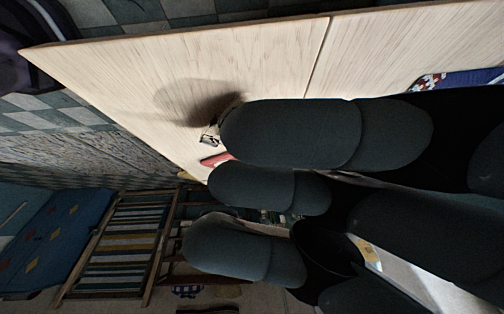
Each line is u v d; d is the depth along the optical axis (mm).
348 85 155
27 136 1178
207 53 120
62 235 2116
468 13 104
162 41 111
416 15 103
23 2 397
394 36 115
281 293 1796
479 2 99
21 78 495
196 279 1799
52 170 1844
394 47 122
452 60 135
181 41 112
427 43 121
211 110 180
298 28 107
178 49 117
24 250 2025
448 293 469
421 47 123
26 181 2211
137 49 116
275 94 162
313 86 155
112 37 121
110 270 1978
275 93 161
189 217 2522
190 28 120
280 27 106
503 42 122
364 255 255
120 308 1819
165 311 1771
